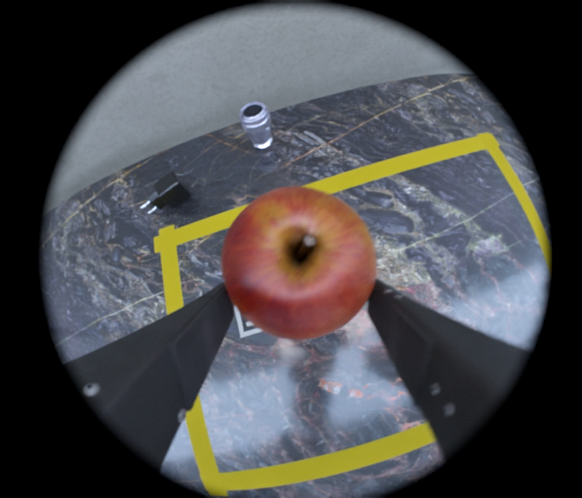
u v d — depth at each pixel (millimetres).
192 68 347
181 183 346
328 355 277
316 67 415
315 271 76
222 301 93
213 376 284
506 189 311
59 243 380
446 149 341
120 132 404
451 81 386
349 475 233
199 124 459
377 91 391
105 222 376
